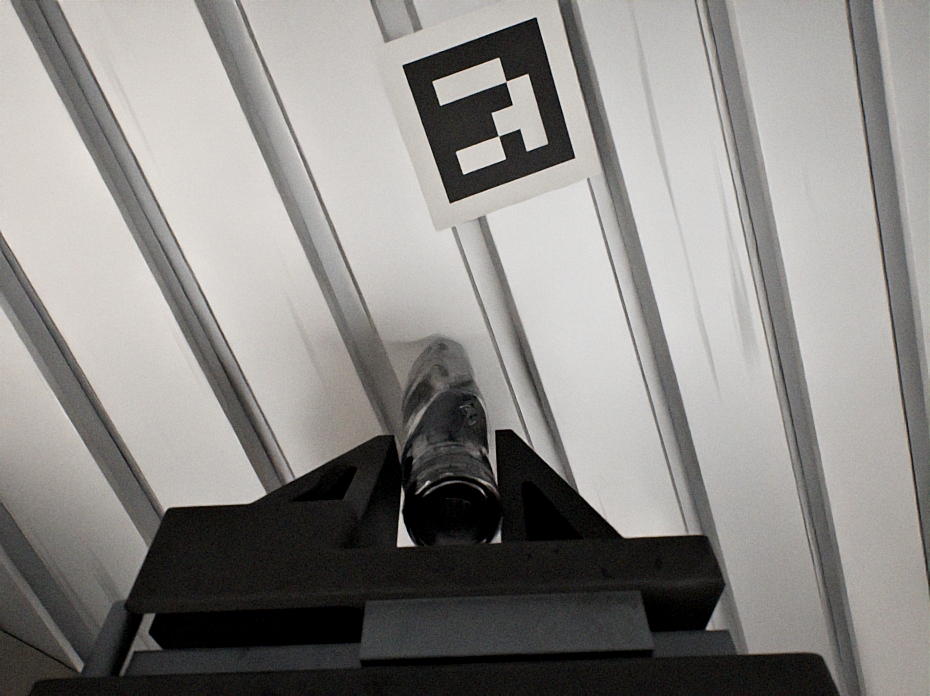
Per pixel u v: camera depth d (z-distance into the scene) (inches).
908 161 7.17
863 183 7.19
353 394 7.25
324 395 7.21
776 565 8.60
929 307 7.73
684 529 8.27
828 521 8.54
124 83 6.10
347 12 6.13
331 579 3.36
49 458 7.07
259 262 6.71
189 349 6.90
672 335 7.47
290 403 7.20
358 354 7.38
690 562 3.31
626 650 3.07
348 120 6.41
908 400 8.48
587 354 7.42
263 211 6.57
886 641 9.21
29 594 7.54
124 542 7.46
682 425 7.92
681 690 2.82
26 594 7.52
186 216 6.50
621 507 8.07
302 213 7.07
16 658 7.46
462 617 3.25
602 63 6.52
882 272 7.53
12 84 6.00
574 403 7.58
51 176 6.26
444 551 3.45
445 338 7.18
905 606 9.05
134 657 3.40
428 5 6.19
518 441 5.41
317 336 7.01
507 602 3.30
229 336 6.90
